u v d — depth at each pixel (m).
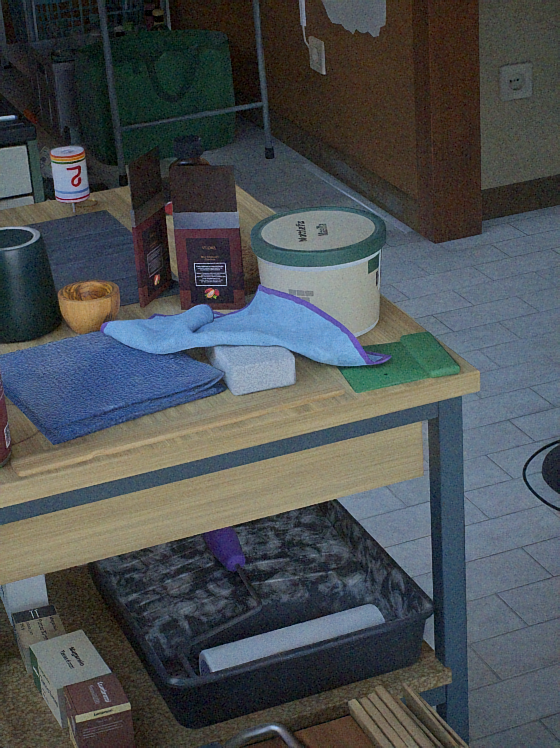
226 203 1.662
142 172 1.690
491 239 3.940
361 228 1.624
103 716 1.559
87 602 1.833
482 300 3.619
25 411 1.522
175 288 1.766
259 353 1.541
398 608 1.733
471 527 2.771
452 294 3.659
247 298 1.734
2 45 5.623
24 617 1.759
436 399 1.537
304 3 4.378
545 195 4.092
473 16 3.755
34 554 1.501
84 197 1.986
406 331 1.634
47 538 1.500
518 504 2.828
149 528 1.536
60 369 1.578
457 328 3.495
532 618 2.522
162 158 4.636
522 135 4.019
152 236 1.723
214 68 4.584
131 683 1.693
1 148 2.823
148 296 1.730
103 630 1.782
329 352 1.545
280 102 4.691
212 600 1.762
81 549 1.517
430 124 3.818
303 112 4.548
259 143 4.722
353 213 1.664
